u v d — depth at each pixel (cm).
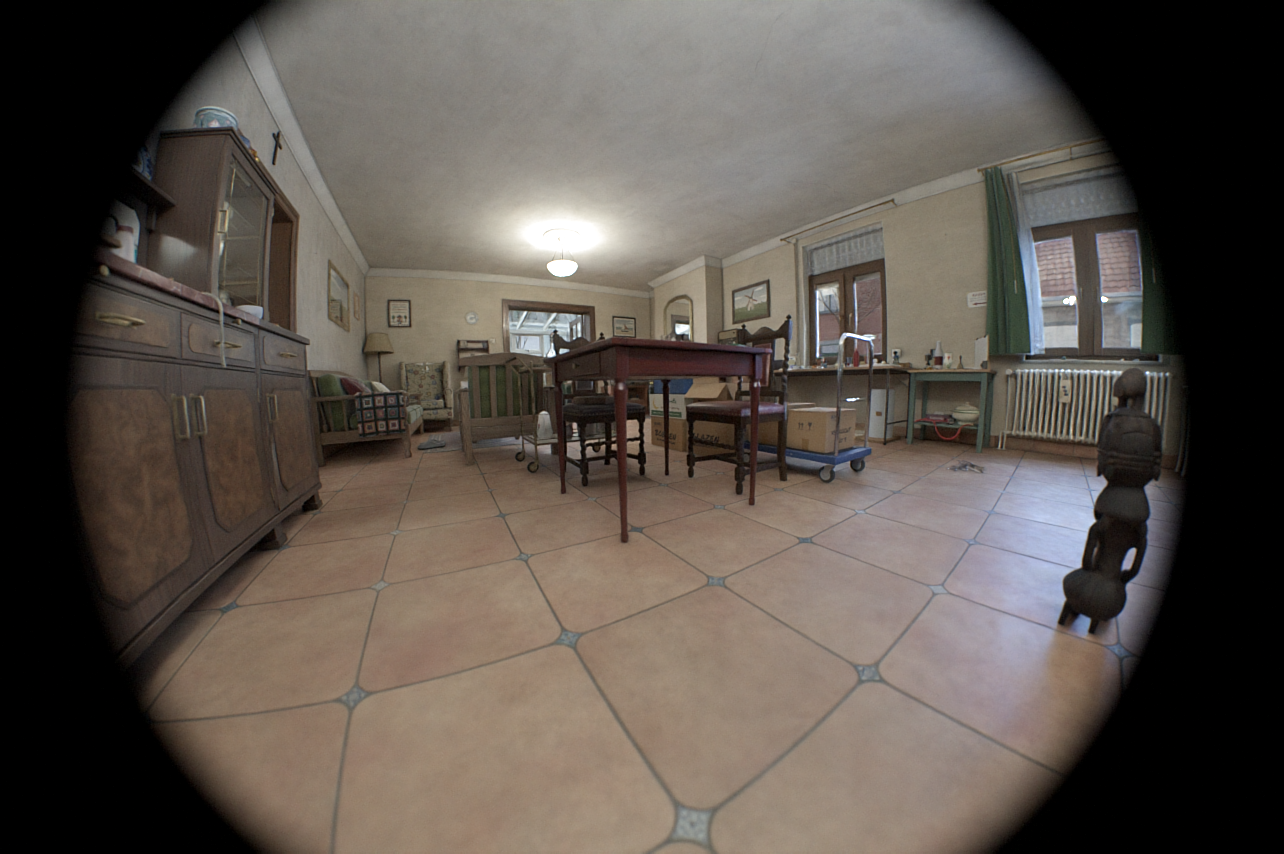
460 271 534.3
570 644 69.8
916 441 300.9
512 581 95.4
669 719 50.5
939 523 116.7
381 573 95.8
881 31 123.3
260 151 142.7
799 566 98.1
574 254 499.0
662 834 31.9
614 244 467.2
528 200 336.4
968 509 126.3
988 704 40.4
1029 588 67.1
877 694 49.5
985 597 68.7
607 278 622.0
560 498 172.8
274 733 38.1
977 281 249.4
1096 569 47.3
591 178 302.9
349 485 195.8
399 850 26.7
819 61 155.2
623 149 260.0
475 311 563.9
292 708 44.1
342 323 356.4
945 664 52.1
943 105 164.8
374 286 479.9
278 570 90.0
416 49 139.3
